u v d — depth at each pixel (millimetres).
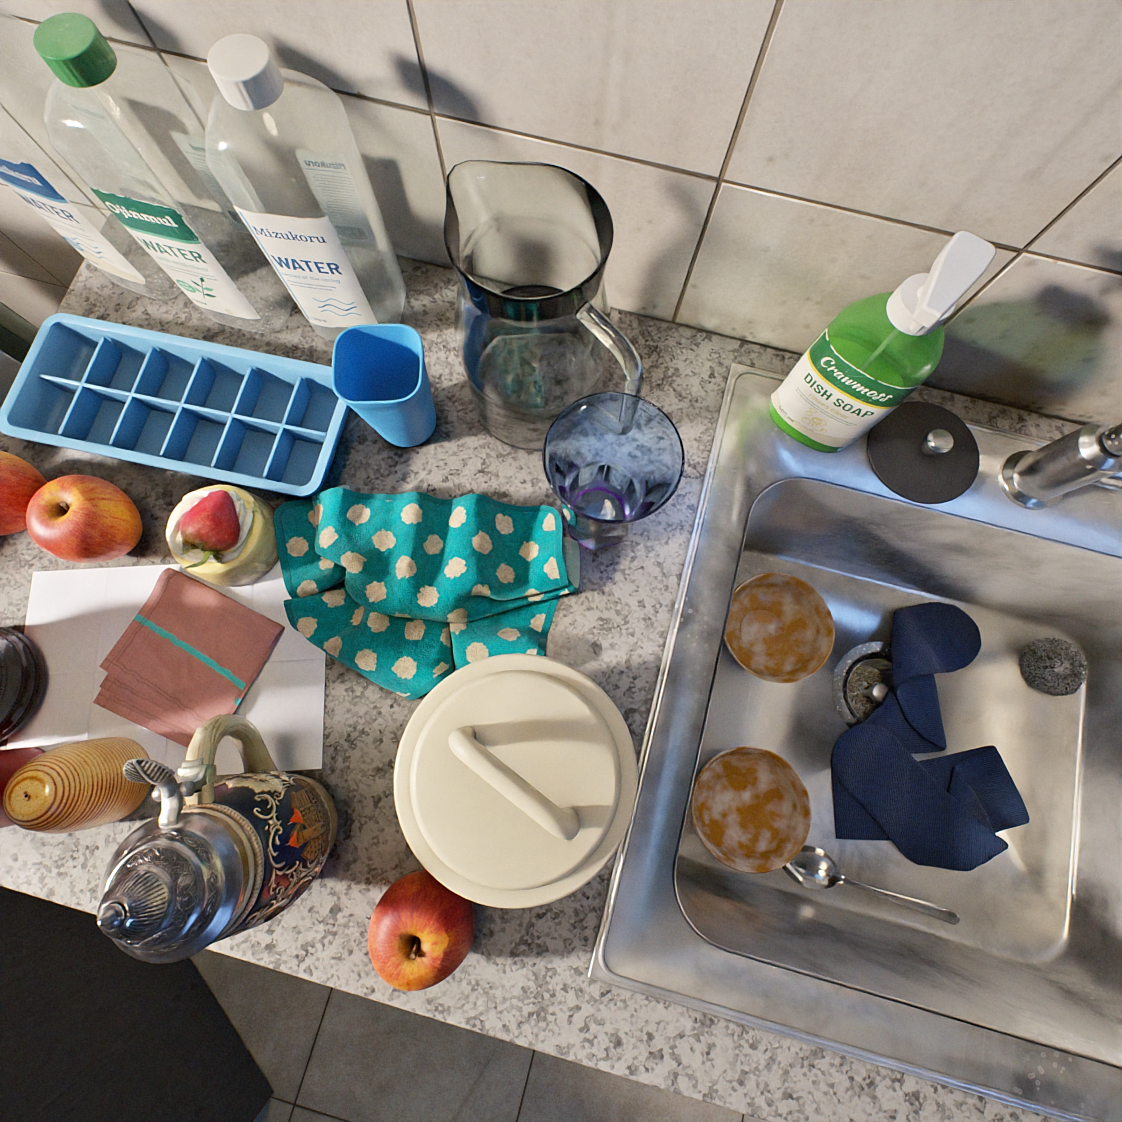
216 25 391
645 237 467
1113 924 571
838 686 662
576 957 436
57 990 915
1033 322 445
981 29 287
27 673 458
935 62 305
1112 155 324
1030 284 415
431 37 361
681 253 473
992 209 371
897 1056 421
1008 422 539
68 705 470
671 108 364
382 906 392
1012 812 625
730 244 451
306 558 492
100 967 998
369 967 432
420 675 456
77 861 446
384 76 394
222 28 392
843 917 584
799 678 610
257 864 331
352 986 429
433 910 385
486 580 465
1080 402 514
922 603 686
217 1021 1118
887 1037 424
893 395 419
